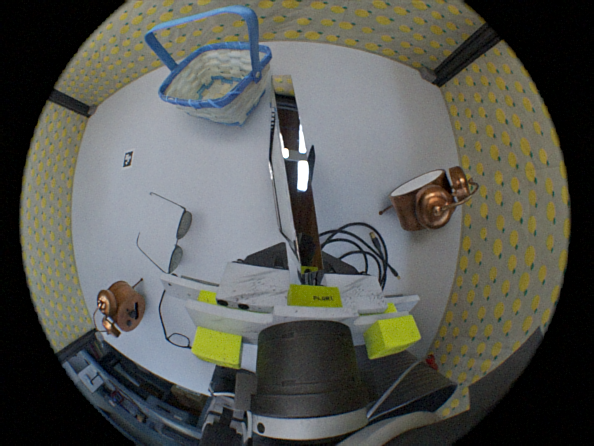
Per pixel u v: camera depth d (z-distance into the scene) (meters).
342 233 0.322
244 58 0.227
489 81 0.115
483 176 0.241
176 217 0.313
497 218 0.203
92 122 0.285
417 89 0.314
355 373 0.060
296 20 0.225
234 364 0.077
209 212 0.315
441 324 0.333
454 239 0.330
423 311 0.335
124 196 0.307
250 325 0.083
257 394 0.050
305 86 0.309
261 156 0.313
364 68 0.310
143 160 0.305
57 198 0.196
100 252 0.308
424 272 0.330
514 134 0.110
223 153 0.311
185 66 0.205
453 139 0.321
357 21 0.202
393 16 0.148
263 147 0.313
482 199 0.252
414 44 0.214
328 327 0.077
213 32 0.230
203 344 0.080
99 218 0.305
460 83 0.221
